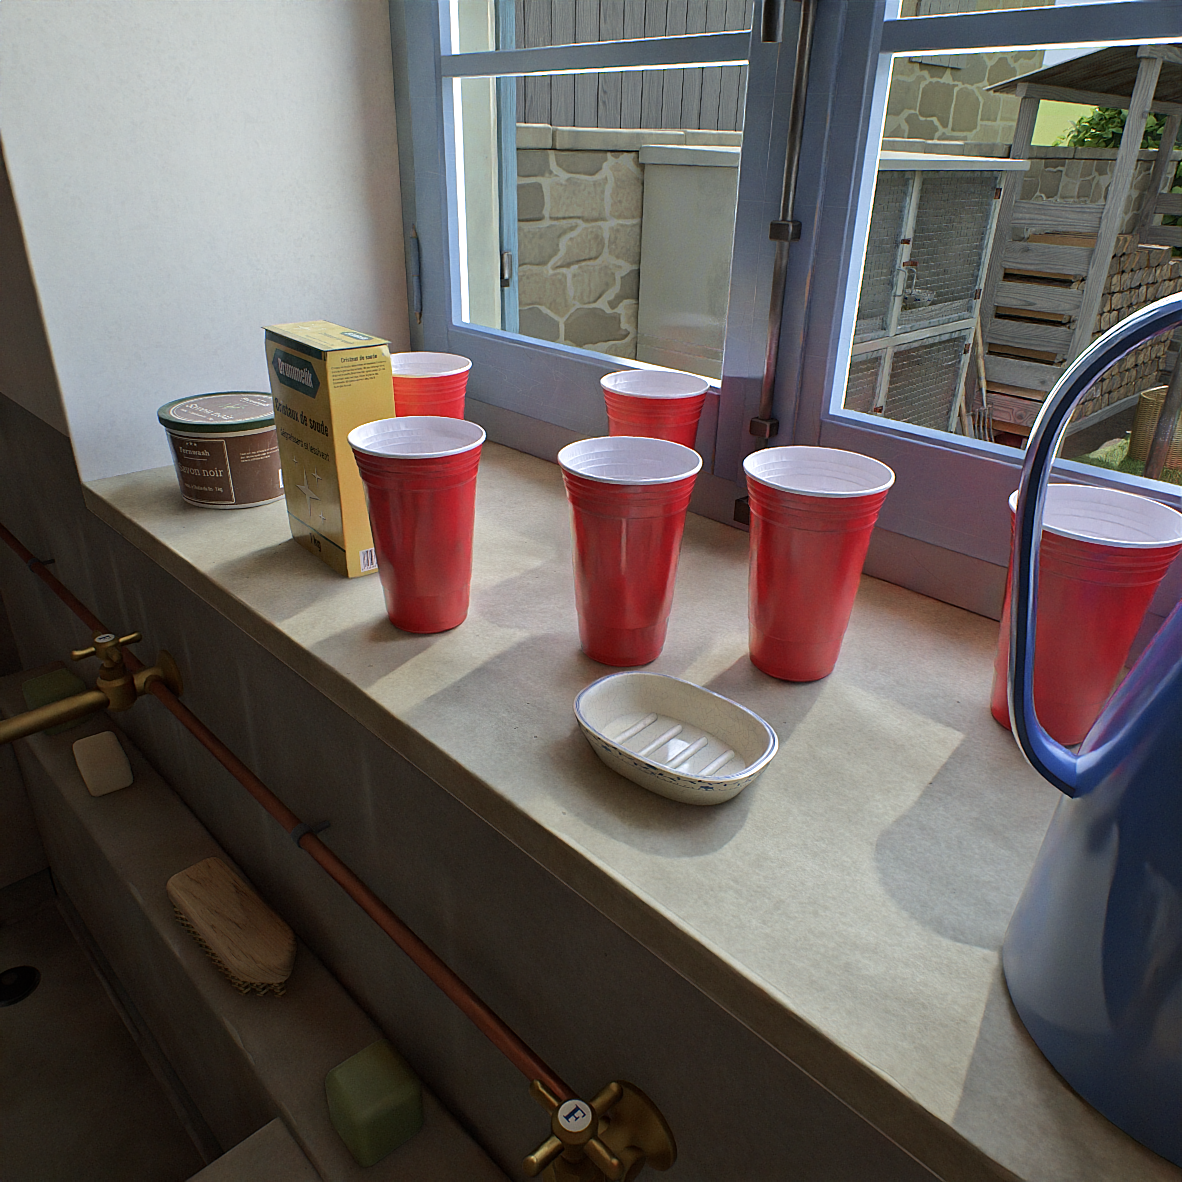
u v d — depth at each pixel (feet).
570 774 1.832
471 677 2.156
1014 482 2.272
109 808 3.446
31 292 3.048
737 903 1.528
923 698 2.113
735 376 2.790
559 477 3.463
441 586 2.270
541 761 1.868
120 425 3.346
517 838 1.770
